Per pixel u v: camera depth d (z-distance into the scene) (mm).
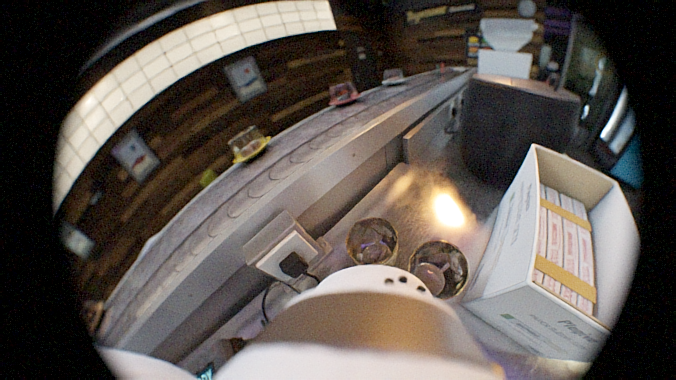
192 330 178
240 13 971
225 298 230
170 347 132
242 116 1754
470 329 142
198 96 1224
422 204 335
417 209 330
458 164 431
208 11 728
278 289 275
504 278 99
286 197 250
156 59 618
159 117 958
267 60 1599
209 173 1413
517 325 84
